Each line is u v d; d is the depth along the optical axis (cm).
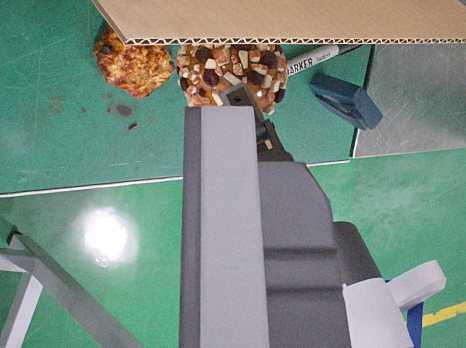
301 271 6.2
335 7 42.3
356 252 48.7
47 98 57.9
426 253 253.1
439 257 259.5
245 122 6.8
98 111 61.2
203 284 5.6
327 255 6.4
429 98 89.4
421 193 238.9
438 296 268.2
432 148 93.3
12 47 54.7
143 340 183.4
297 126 76.6
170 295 184.0
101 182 63.7
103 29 58.9
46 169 59.9
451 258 264.9
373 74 81.4
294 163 7.1
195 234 5.9
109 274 169.7
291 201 6.7
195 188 6.3
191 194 6.2
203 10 35.6
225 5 37.0
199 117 6.8
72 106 59.5
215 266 5.7
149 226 172.4
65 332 167.4
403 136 88.7
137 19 32.6
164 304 183.8
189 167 6.4
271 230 6.5
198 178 6.3
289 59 72.7
